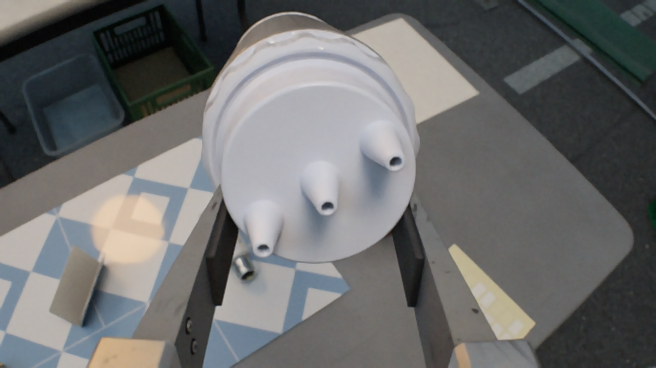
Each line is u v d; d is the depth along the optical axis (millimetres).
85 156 644
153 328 83
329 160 114
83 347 504
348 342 539
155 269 564
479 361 74
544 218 652
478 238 626
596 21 2131
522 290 590
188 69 1711
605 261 622
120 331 519
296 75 114
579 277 606
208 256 106
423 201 651
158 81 1627
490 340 79
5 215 583
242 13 1339
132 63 1680
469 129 728
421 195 656
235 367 513
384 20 854
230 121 123
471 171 685
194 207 614
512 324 564
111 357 73
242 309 548
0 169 1143
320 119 110
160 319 85
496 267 605
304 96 107
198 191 628
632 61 1976
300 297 562
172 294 91
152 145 664
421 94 755
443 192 661
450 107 745
